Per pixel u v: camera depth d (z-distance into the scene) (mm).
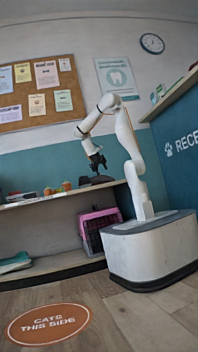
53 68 2078
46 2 2009
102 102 1354
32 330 792
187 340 550
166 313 750
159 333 632
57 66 2092
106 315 847
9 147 1904
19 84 1988
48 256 1785
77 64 2152
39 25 2135
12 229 1790
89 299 1045
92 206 1794
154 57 2365
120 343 627
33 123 1966
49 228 1857
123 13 2389
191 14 2586
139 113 2210
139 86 2259
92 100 2127
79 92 2098
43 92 2025
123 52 2288
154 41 2380
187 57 2478
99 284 1228
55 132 2009
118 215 1552
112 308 901
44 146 1970
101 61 2204
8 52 2021
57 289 1261
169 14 2555
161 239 1012
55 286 1320
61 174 1967
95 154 1556
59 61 2102
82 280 1351
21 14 2079
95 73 2177
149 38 2372
